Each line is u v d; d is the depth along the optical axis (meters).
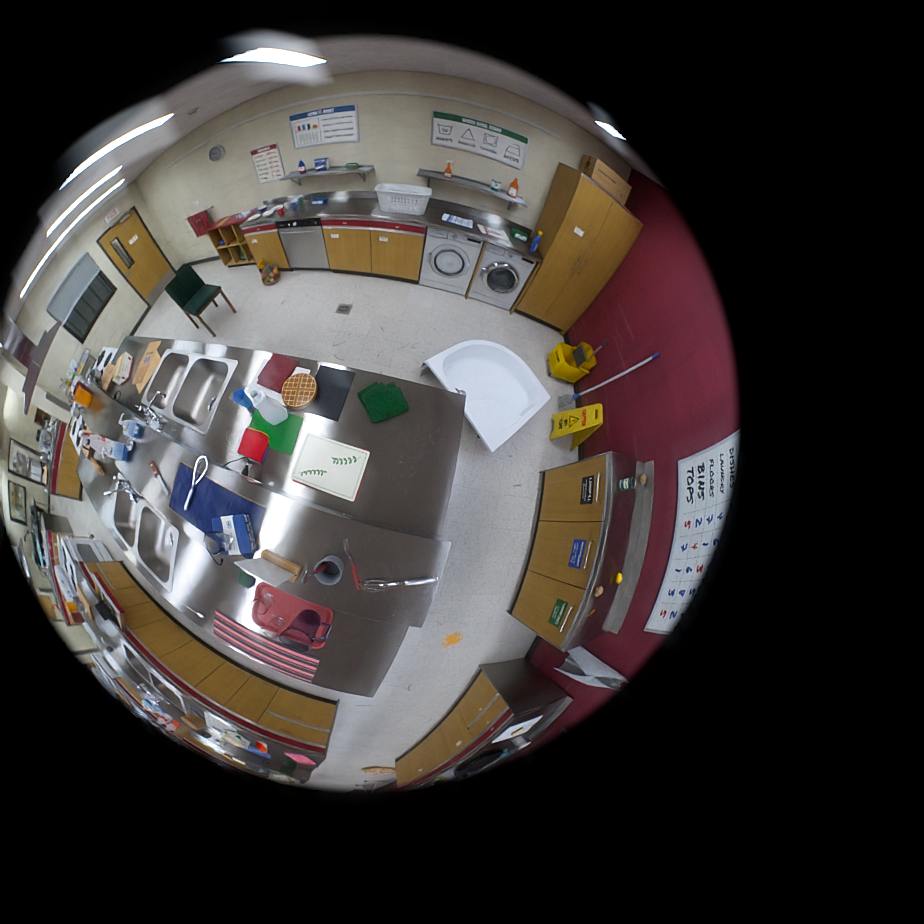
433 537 0.729
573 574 0.802
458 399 1.014
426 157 1.286
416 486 0.894
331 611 0.701
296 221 1.936
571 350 1.825
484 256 1.836
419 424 0.983
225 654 1.133
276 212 1.986
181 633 1.044
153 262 2.564
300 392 1.016
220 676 0.766
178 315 2.740
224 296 2.262
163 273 2.951
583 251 1.118
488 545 1.532
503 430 1.576
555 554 1.080
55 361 1.051
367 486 0.904
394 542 0.693
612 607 0.433
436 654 1.177
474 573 1.456
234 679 0.816
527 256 1.539
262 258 2.535
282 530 0.718
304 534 0.713
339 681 0.554
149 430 0.881
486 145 0.887
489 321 2.309
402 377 2.091
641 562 0.440
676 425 0.460
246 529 0.678
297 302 2.521
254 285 2.743
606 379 1.396
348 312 2.404
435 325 2.295
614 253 0.855
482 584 1.409
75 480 1.554
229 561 0.671
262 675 1.065
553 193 0.963
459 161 1.210
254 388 1.087
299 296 2.559
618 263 0.908
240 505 0.750
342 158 1.470
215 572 0.769
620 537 0.637
